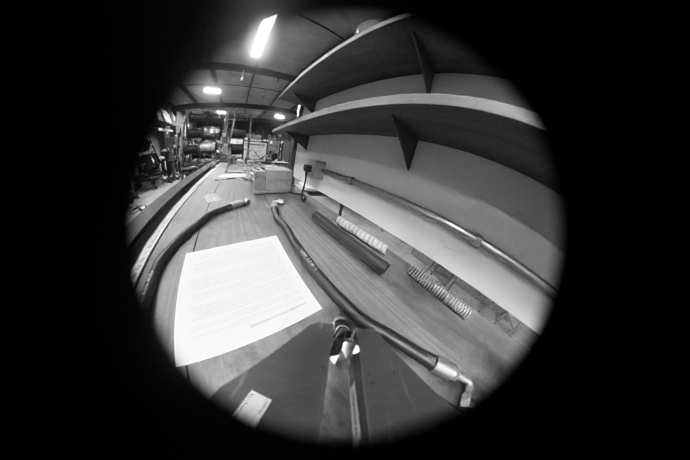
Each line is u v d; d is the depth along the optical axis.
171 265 0.144
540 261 0.112
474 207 0.213
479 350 0.137
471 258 0.227
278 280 0.223
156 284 0.098
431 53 0.128
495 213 0.182
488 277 0.198
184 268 0.156
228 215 0.358
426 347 0.156
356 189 0.450
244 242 0.280
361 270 0.304
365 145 0.388
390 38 0.124
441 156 0.243
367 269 0.311
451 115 0.114
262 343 0.124
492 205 0.184
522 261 0.143
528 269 0.126
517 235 0.151
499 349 0.127
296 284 0.228
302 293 0.215
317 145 0.579
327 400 0.084
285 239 0.337
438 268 1.797
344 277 0.273
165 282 0.114
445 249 0.271
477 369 0.106
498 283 0.181
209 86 2.330
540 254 0.113
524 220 0.138
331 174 0.505
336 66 0.252
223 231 0.288
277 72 2.486
